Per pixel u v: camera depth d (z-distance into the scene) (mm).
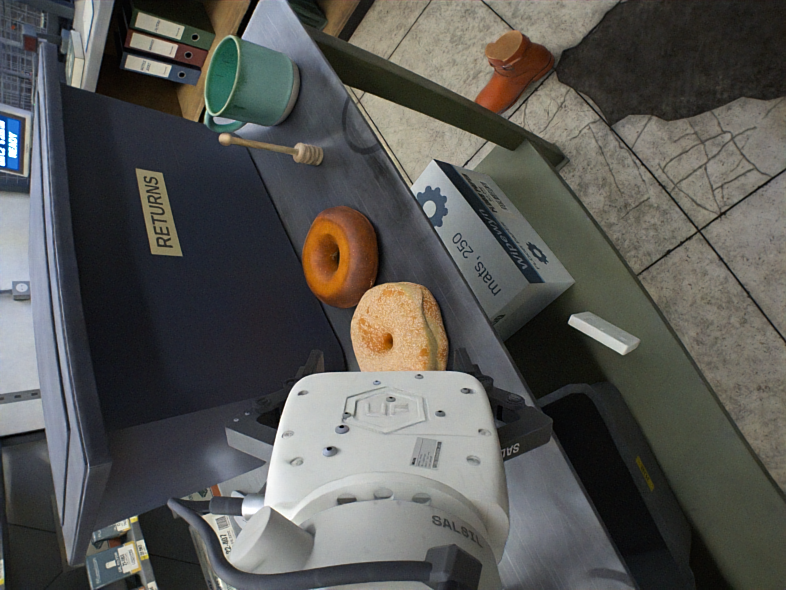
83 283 293
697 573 734
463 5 1335
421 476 138
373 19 1641
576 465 911
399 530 113
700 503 733
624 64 1005
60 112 352
